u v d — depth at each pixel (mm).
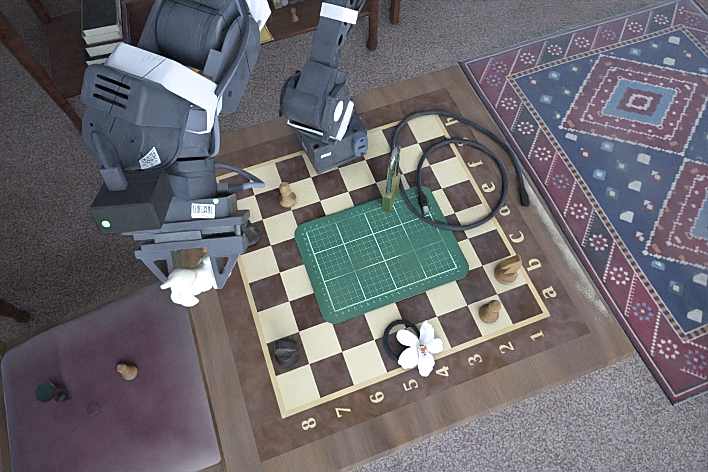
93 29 1577
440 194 818
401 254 769
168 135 391
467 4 2032
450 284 749
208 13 395
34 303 1496
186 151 426
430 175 835
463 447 1300
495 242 778
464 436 1312
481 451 1295
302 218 803
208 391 688
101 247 1575
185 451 899
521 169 837
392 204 796
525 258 766
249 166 849
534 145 1712
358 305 734
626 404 1340
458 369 694
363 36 1963
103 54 1662
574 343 707
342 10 656
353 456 647
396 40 1950
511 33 1956
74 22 1771
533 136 1729
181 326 1002
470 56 1900
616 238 1551
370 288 745
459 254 767
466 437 1311
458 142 859
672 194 1617
